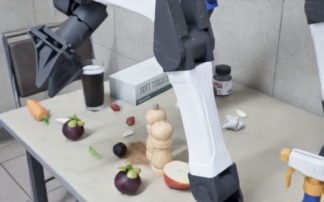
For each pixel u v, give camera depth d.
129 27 1.950
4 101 2.527
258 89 1.463
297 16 1.267
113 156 1.110
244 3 1.405
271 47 1.371
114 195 0.971
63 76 0.891
